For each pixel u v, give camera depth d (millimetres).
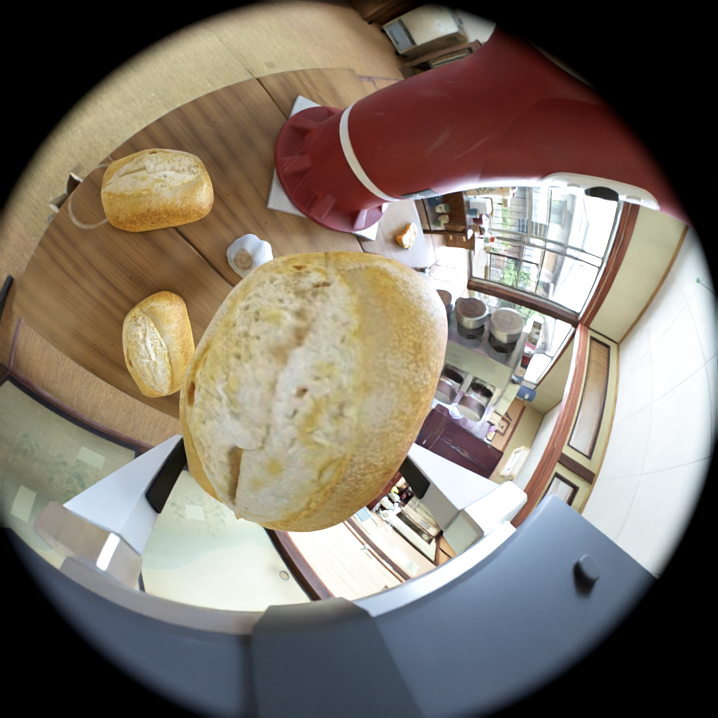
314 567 820
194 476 54
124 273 106
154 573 251
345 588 749
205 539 579
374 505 2108
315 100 106
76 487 203
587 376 1091
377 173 126
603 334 1032
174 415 205
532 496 955
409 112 60
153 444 710
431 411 3844
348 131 96
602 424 800
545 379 2376
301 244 227
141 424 639
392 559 1317
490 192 663
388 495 2294
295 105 99
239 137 103
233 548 648
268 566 677
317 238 236
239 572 535
